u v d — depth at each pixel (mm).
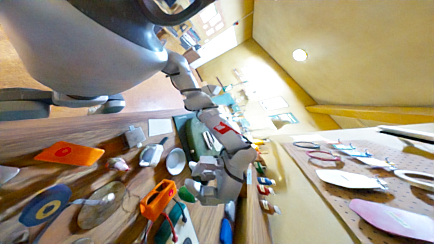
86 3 108
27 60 135
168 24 137
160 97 1659
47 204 100
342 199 364
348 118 1796
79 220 145
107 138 222
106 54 146
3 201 117
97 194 169
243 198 477
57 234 130
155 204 191
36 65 142
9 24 96
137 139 244
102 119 233
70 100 296
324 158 590
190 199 226
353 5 934
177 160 327
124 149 220
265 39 2651
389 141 624
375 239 259
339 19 1082
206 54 3673
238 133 197
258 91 3040
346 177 419
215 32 2719
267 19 2105
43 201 101
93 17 114
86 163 153
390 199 332
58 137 172
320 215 346
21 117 273
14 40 110
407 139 535
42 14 95
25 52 121
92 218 153
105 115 242
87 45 127
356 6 921
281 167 622
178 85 267
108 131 230
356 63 1188
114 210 174
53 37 110
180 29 2141
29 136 151
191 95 257
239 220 389
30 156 144
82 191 162
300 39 1680
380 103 1219
